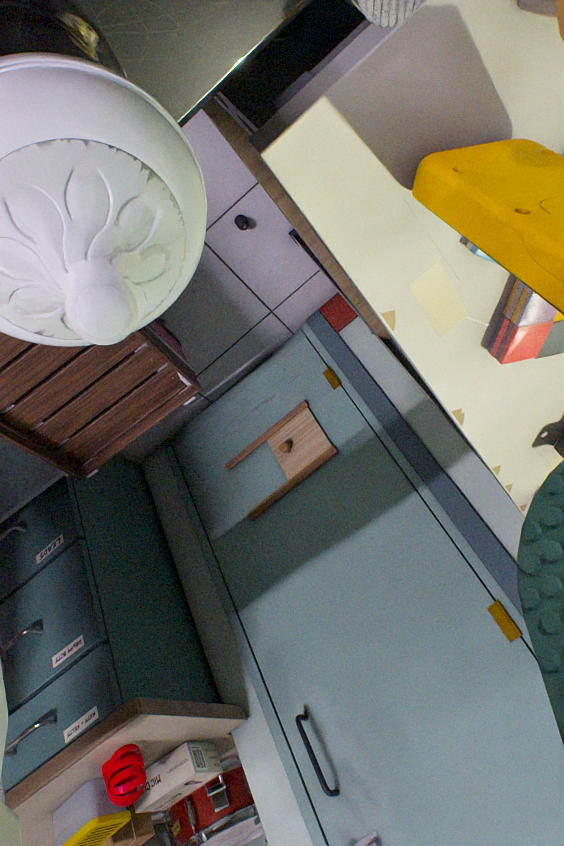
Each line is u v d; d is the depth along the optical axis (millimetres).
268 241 1419
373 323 1126
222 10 234
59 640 1194
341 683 1174
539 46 286
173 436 1737
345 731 1132
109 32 224
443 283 370
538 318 405
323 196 294
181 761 1153
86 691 1104
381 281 349
